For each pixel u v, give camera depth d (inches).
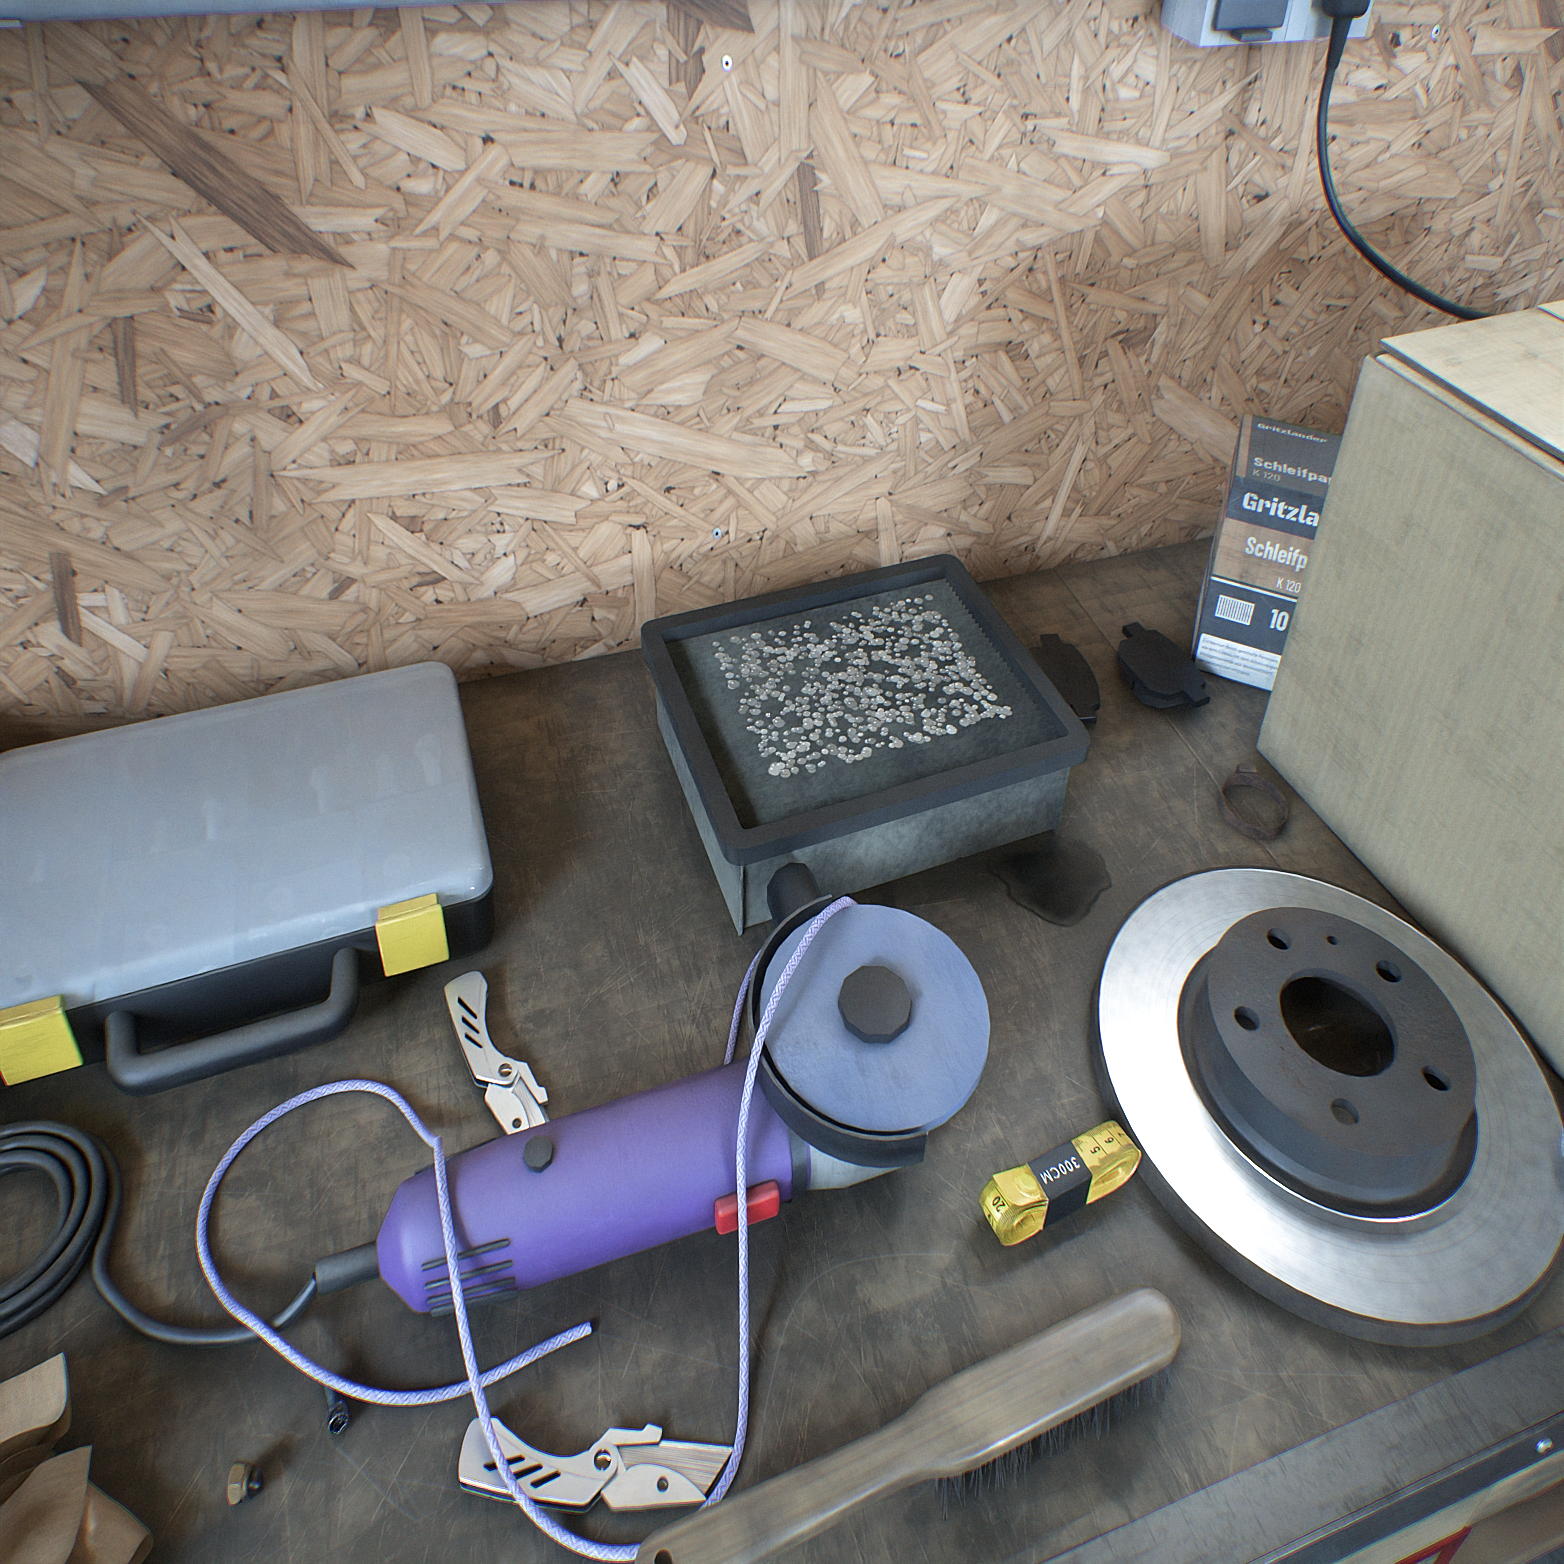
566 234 31.32
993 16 32.30
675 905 30.73
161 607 32.52
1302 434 37.17
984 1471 21.59
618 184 31.14
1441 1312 23.46
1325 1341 23.49
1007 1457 21.43
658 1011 28.39
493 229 30.64
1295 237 39.16
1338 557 31.71
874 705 31.97
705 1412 22.11
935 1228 24.83
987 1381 21.14
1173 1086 26.90
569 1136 22.94
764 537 37.92
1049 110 34.15
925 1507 21.14
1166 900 30.85
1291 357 41.57
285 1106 26.00
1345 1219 24.78
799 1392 22.42
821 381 35.91
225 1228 24.21
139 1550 20.13
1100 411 39.94
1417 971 27.87
